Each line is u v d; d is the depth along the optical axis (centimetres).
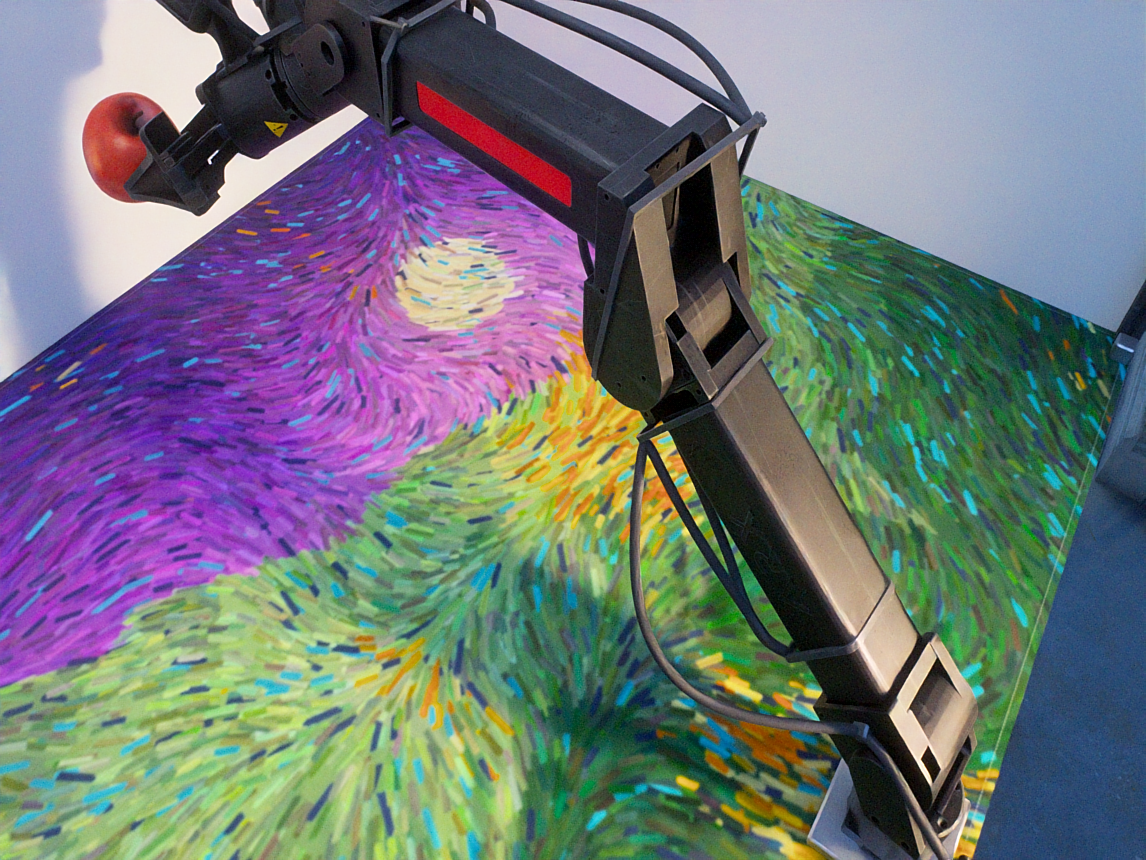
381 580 70.5
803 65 91.7
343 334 88.0
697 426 46.1
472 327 88.5
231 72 59.0
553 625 68.0
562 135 42.4
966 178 87.9
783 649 49.9
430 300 91.0
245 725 63.2
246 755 61.9
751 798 59.9
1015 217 87.1
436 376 84.3
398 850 58.0
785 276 93.0
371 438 79.6
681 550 72.1
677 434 47.8
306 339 87.5
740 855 57.7
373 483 76.5
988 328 88.0
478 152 47.3
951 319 88.8
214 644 67.2
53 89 77.9
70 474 77.3
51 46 76.4
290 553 72.2
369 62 49.7
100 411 81.8
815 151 96.6
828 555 46.9
